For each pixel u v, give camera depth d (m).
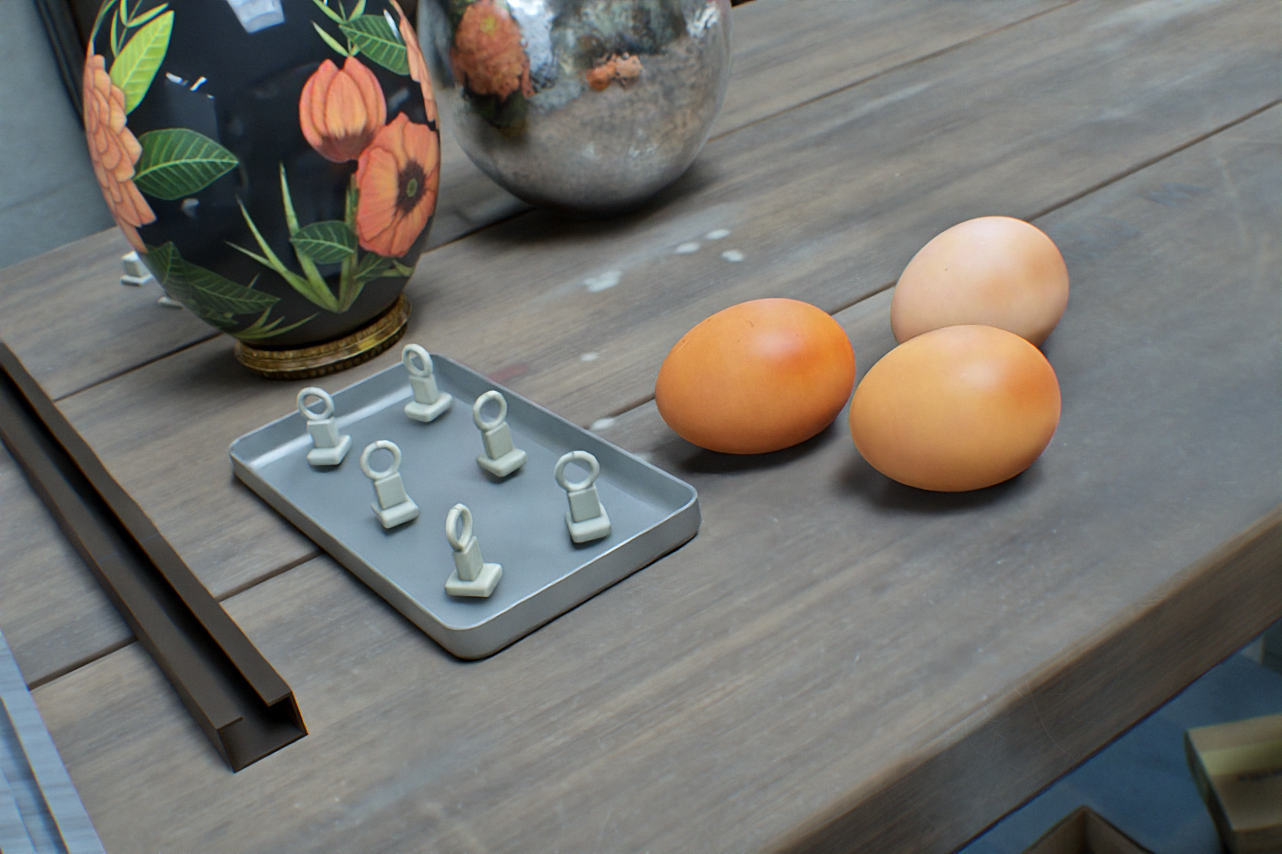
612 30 0.550
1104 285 0.496
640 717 0.348
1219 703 1.267
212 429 0.522
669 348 0.514
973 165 0.611
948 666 0.344
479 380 0.493
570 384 0.503
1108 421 0.422
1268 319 0.457
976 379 0.380
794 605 0.375
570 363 0.517
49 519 0.485
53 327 0.636
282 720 0.368
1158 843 1.146
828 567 0.387
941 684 0.339
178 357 0.583
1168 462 0.399
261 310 0.511
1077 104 0.653
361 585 0.418
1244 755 1.160
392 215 0.510
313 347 0.538
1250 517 0.371
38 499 0.499
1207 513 0.376
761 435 0.422
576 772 0.335
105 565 0.424
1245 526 0.370
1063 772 0.356
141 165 0.482
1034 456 0.389
